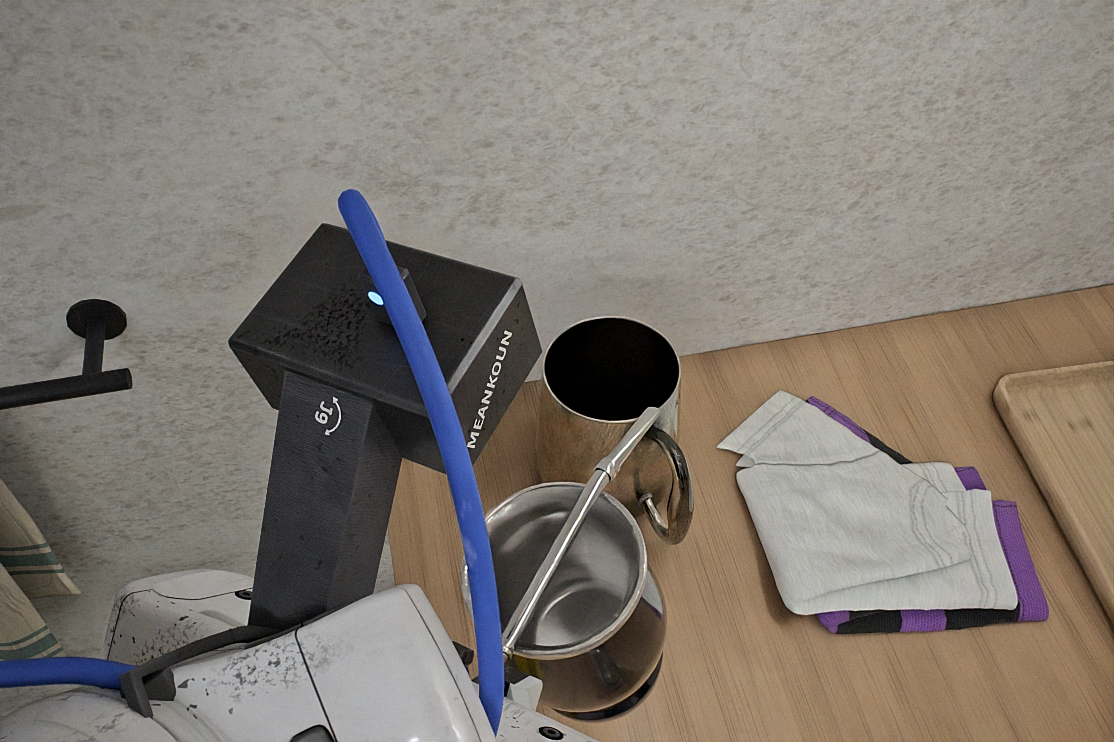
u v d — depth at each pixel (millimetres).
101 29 463
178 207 545
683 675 582
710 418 696
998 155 647
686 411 699
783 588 593
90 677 235
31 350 600
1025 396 702
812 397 704
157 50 476
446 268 270
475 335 255
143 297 588
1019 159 654
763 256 673
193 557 799
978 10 558
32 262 552
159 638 323
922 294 740
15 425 645
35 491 698
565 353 623
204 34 475
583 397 674
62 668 234
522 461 674
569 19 509
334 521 262
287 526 269
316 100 514
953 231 694
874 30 553
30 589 726
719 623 602
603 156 580
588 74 536
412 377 251
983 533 625
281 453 267
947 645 593
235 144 523
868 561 601
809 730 562
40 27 456
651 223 628
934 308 756
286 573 270
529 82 532
